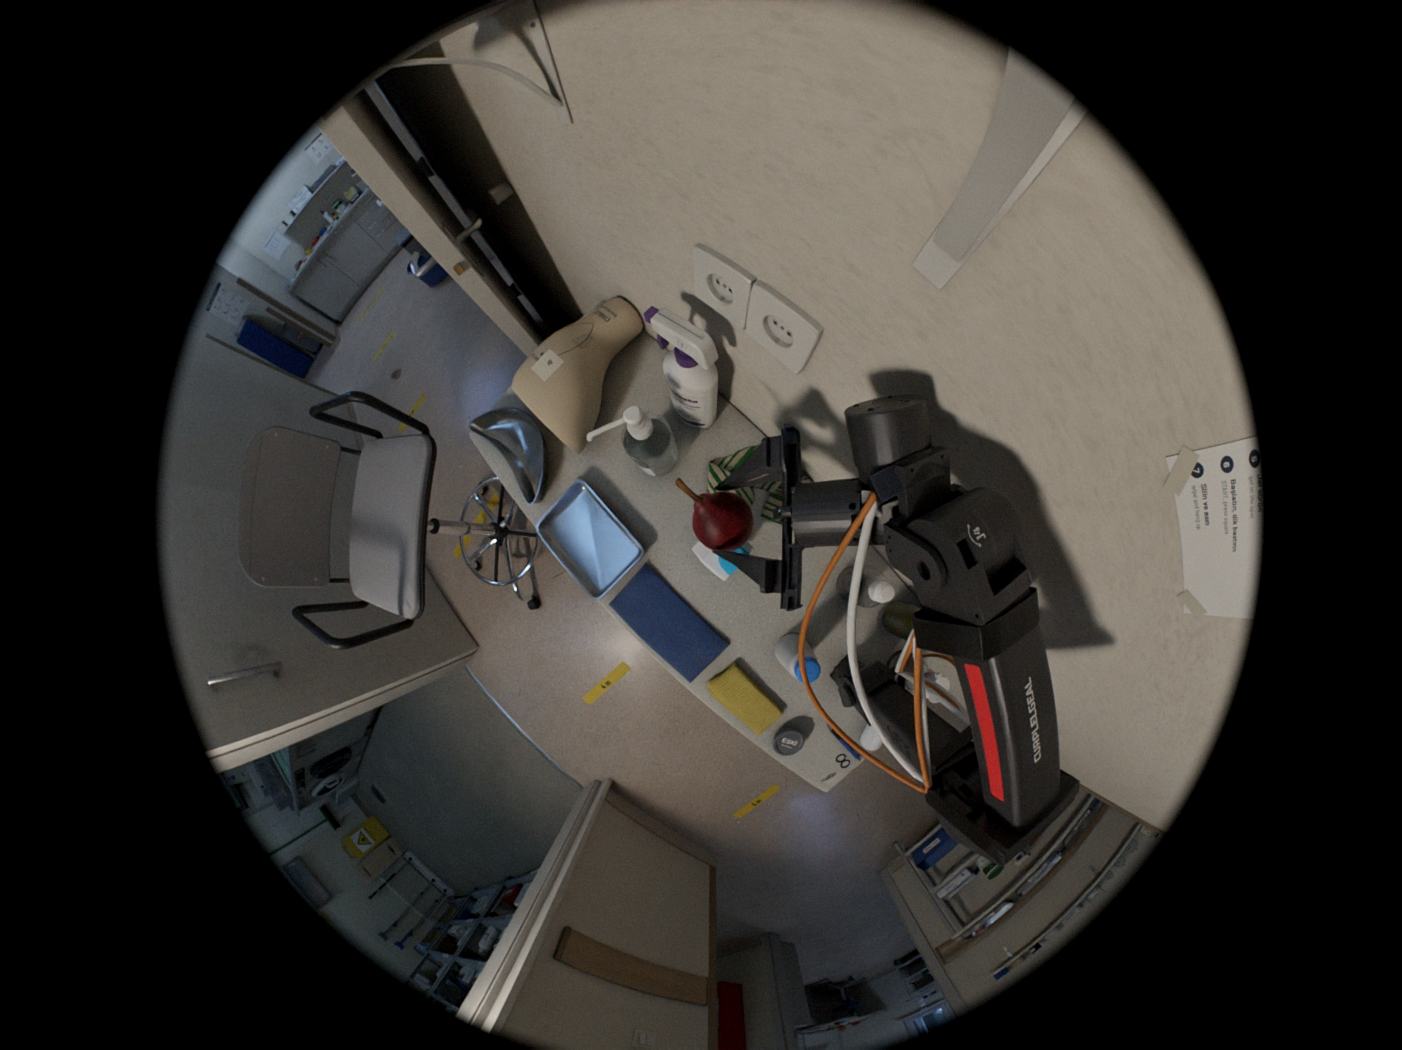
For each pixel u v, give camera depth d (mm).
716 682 507
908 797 1198
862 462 206
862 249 149
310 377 1448
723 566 401
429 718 1235
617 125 144
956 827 128
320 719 364
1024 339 106
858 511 225
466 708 1248
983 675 131
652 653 524
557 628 1288
